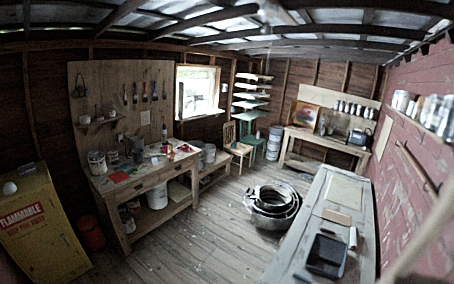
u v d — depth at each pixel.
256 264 1.804
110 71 1.526
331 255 1.142
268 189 2.770
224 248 1.965
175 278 1.503
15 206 0.683
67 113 1.325
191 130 2.969
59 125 1.277
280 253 1.186
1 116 0.767
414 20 0.918
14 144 0.907
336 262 1.087
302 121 3.936
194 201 2.455
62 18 0.863
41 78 1.023
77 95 1.259
